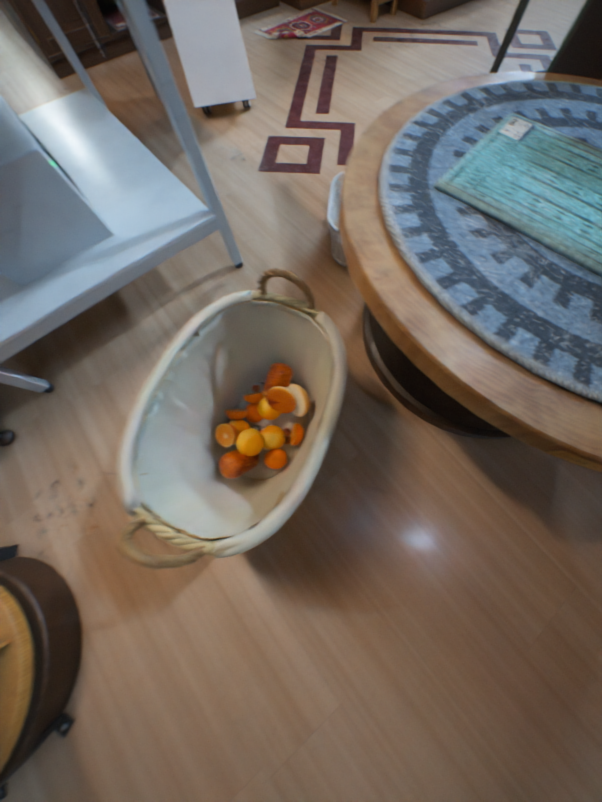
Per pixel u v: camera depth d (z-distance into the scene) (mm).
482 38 1609
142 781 522
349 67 1490
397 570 650
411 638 602
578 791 506
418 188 433
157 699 569
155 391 504
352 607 625
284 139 1251
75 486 727
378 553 664
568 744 531
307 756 534
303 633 609
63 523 695
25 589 569
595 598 619
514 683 569
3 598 531
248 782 521
